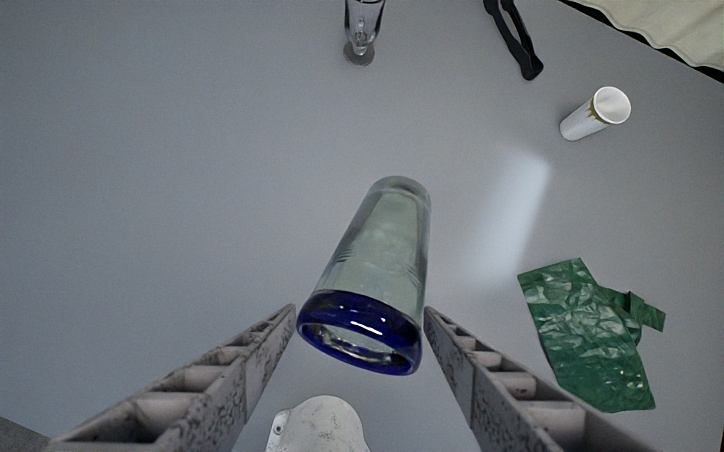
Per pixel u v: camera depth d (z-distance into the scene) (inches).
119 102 19.67
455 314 19.71
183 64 20.59
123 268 17.99
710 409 20.51
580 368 18.83
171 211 18.85
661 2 22.74
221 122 20.19
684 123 24.41
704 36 23.65
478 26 23.82
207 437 2.81
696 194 23.36
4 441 39.28
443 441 18.30
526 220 21.41
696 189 23.44
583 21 25.07
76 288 17.53
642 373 17.76
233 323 18.14
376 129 21.34
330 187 20.25
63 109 19.20
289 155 20.31
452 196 21.10
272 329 4.86
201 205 19.12
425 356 19.04
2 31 19.62
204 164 19.58
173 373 3.26
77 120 19.18
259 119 20.52
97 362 17.01
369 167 20.80
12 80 19.16
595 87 24.05
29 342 16.82
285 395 17.78
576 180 22.41
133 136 19.39
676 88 24.94
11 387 16.37
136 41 20.51
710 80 25.48
